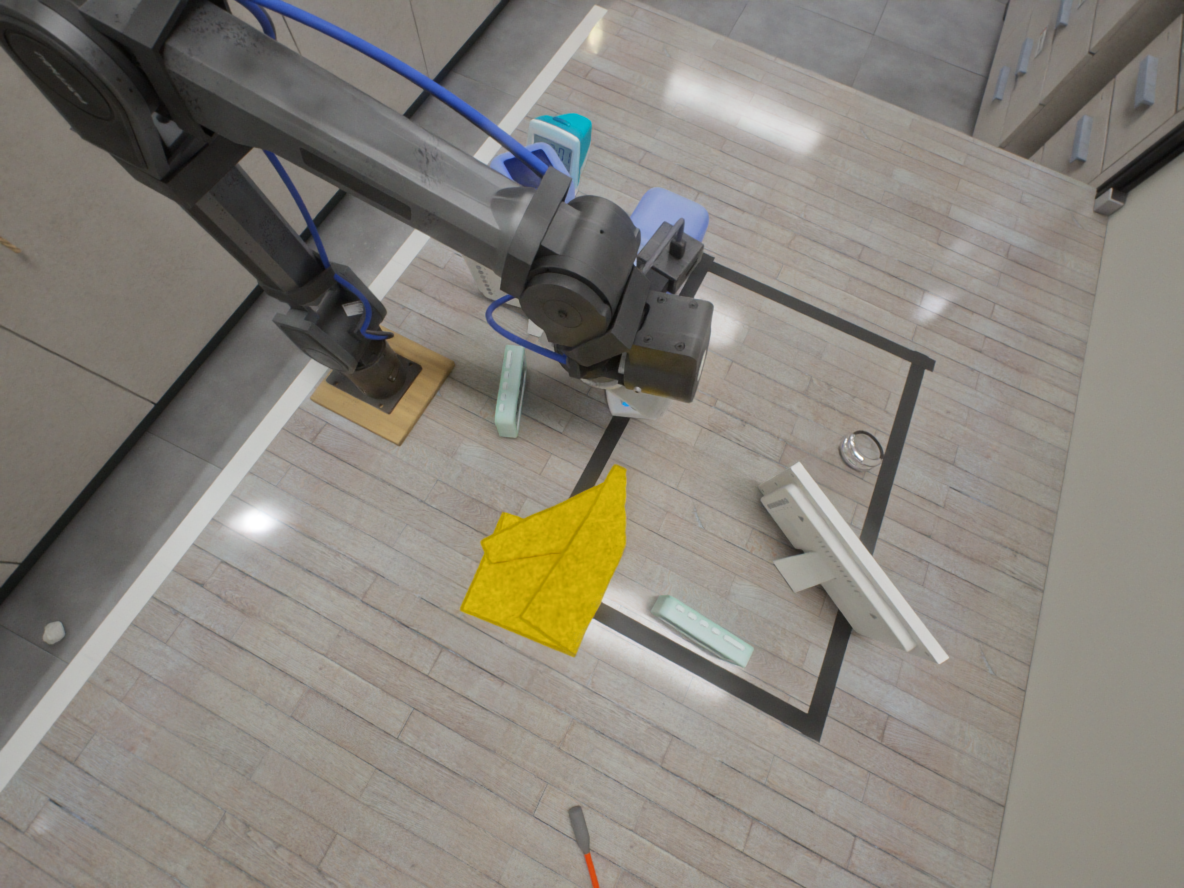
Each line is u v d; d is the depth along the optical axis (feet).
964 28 7.377
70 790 1.601
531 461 2.052
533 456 2.060
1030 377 2.340
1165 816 1.345
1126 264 2.419
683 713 1.789
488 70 6.459
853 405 2.231
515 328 2.246
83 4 0.707
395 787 1.661
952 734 1.823
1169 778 1.375
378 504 1.957
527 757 1.714
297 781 1.649
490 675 1.788
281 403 2.073
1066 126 4.584
